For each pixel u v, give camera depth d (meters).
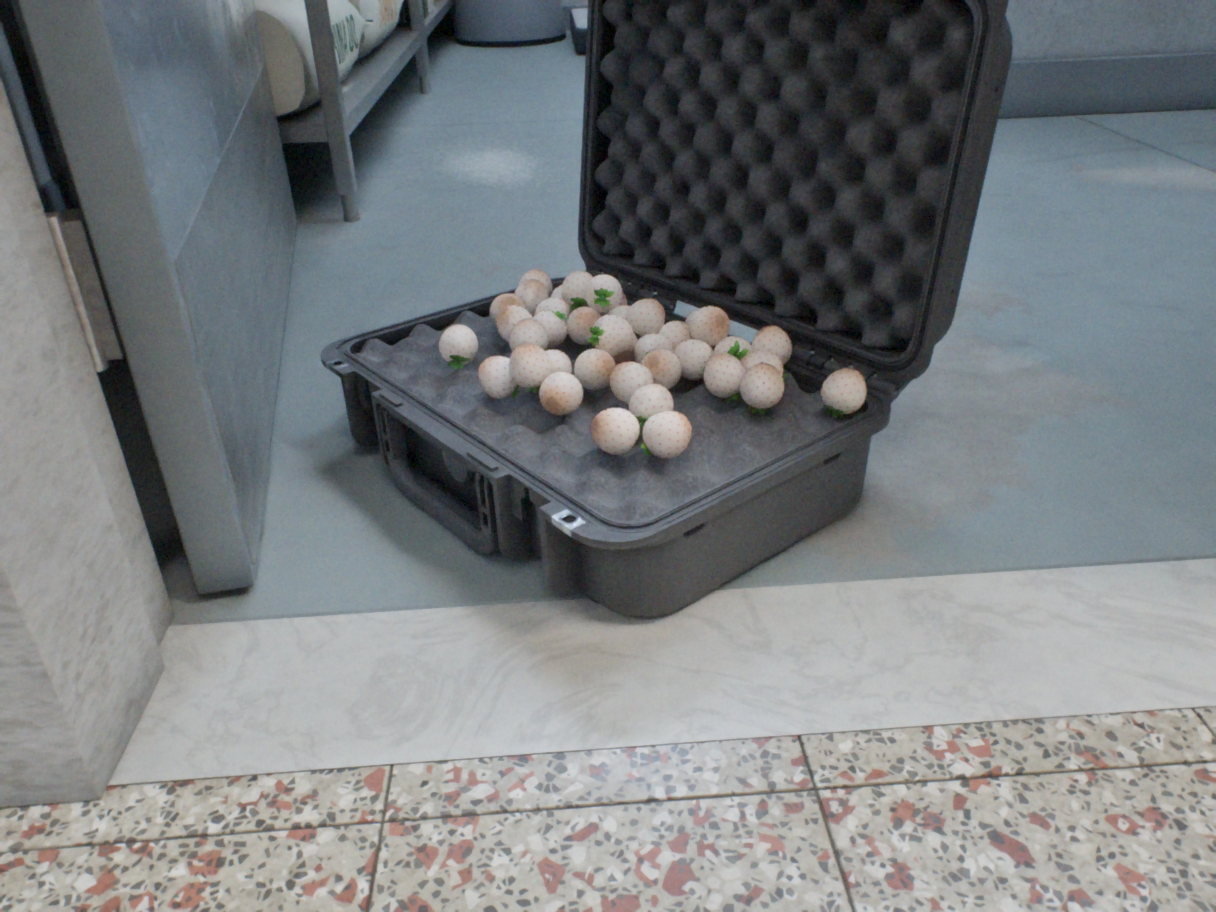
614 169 1.048
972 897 0.508
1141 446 0.908
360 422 0.909
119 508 0.649
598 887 0.519
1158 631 0.683
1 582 0.499
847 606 0.716
